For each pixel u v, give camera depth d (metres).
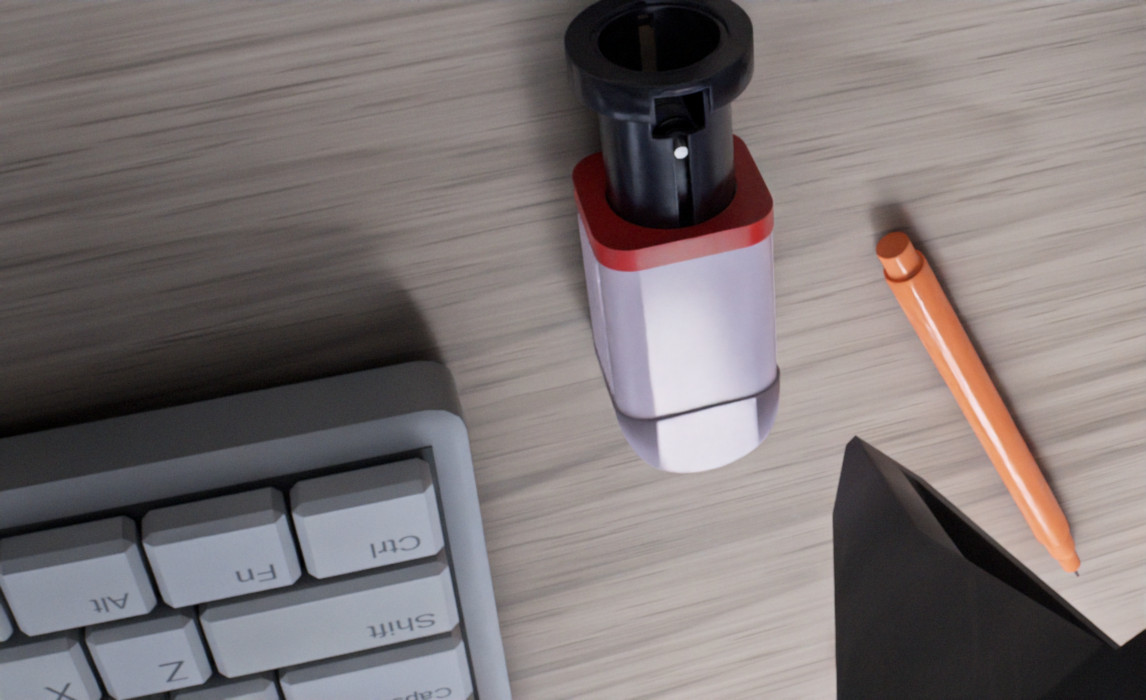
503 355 0.275
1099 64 0.285
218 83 0.227
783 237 0.282
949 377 0.308
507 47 0.241
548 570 0.310
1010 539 0.356
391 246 0.254
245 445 0.245
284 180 0.240
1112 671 0.084
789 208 0.279
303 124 0.236
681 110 0.237
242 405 0.252
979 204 0.294
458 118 0.245
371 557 0.255
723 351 0.256
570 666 0.329
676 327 0.249
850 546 0.137
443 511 0.265
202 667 0.255
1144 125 0.297
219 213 0.239
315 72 0.232
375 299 0.259
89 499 0.238
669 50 0.245
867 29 0.263
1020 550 0.360
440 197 0.252
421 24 0.234
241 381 0.259
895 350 0.308
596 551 0.312
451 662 0.273
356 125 0.239
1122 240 0.313
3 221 0.227
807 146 0.272
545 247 0.265
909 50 0.268
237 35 0.224
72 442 0.243
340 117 0.238
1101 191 0.303
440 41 0.236
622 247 0.238
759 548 0.328
